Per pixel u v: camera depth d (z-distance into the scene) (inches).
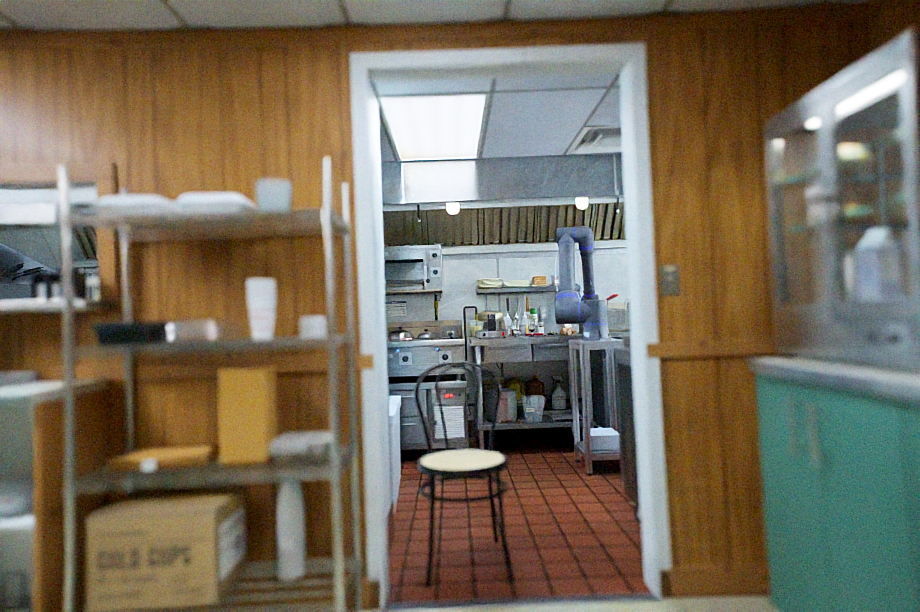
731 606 83.95
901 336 56.03
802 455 67.57
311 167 88.28
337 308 87.72
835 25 89.69
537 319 207.00
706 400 87.92
